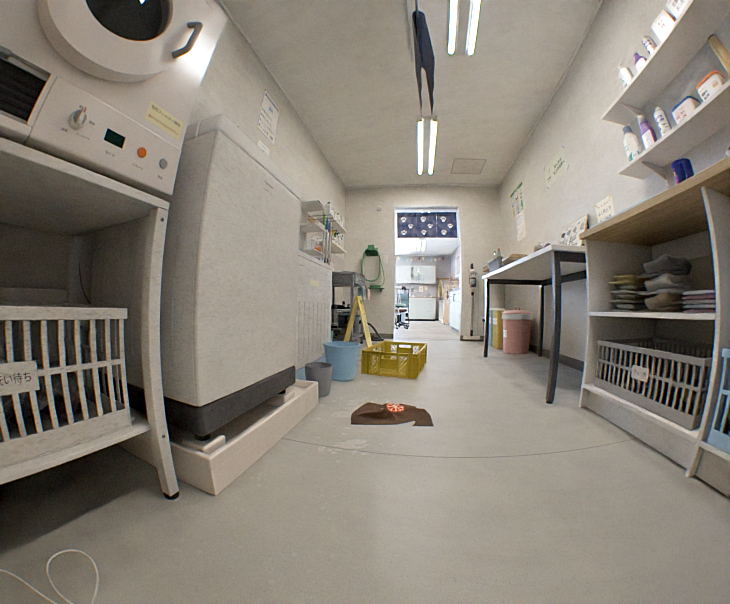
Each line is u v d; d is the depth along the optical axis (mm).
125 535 304
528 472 598
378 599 275
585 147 1401
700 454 259
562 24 910
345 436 932
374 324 4127
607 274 975
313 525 468
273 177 867
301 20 1280
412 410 1173
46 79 171
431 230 4035
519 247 3062
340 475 678
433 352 2830
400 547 401
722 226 270
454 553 365
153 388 476
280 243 943
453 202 3902
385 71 1805
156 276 495
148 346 475
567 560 258
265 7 1131
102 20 343
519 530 387
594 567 210
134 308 613
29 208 339
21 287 456
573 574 220
